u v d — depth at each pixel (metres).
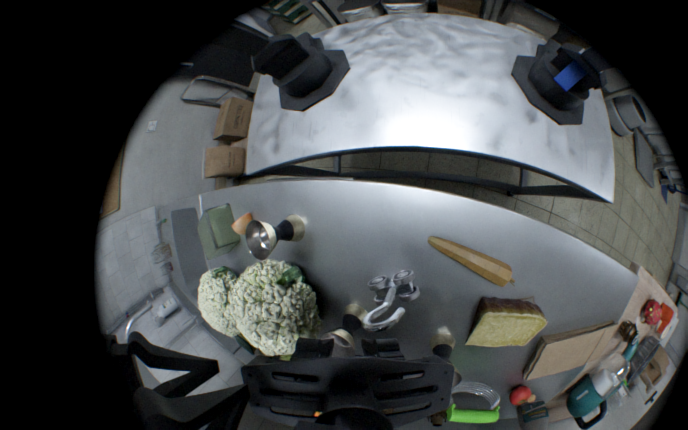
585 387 0.261
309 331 0.253
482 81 0.187
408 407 0.425
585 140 0.168
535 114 0.191
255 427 0.282
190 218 0.497
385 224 0.229
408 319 0.285
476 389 0.337
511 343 0.263
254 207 0.253
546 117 0.184
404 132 0.273
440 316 0.271
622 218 0.629
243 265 0.319
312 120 0.279
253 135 0.301
